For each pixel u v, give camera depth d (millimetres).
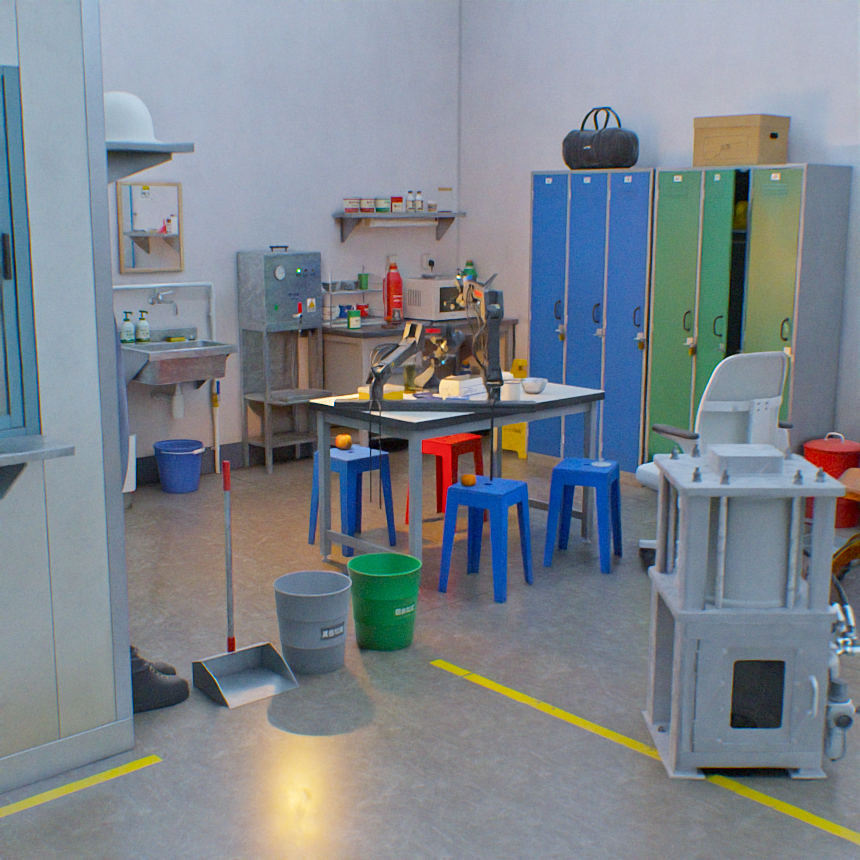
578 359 6891
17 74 2947
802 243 5742
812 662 3214
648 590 4896
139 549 5458
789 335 5850
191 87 6597
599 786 3235
